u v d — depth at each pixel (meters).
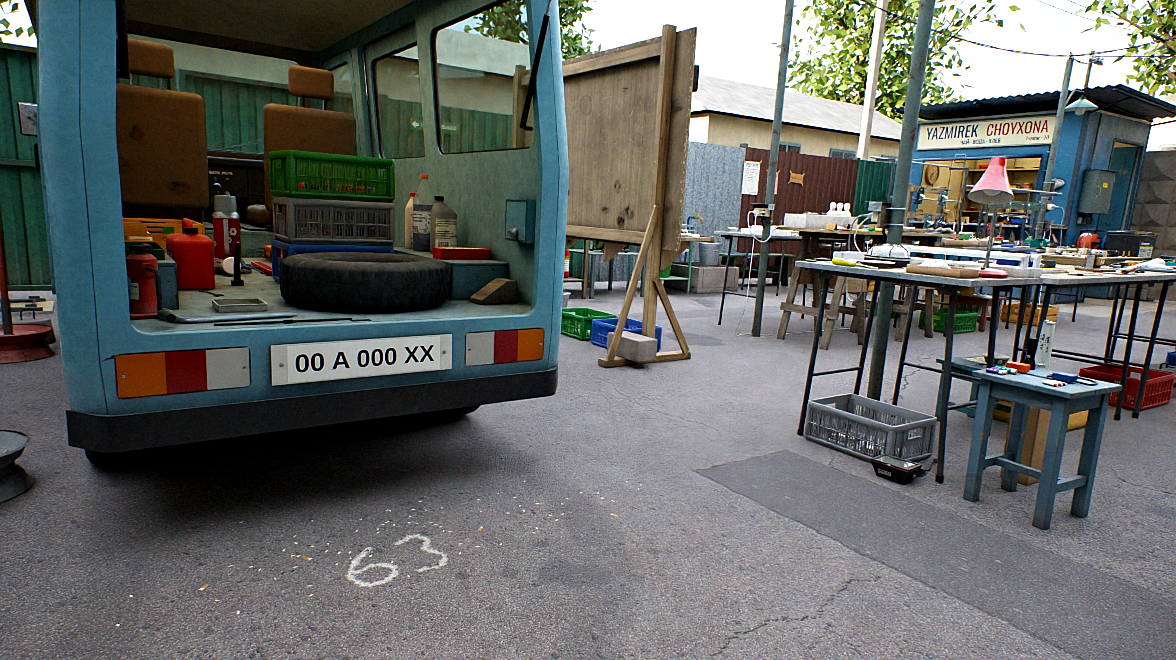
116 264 1.694
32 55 5.159
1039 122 8.861
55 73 1.589
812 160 9.953
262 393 1.931
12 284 5.315
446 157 3.127
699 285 8.161
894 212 3.181
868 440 2.768
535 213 2.503
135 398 1.768
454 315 2.285
